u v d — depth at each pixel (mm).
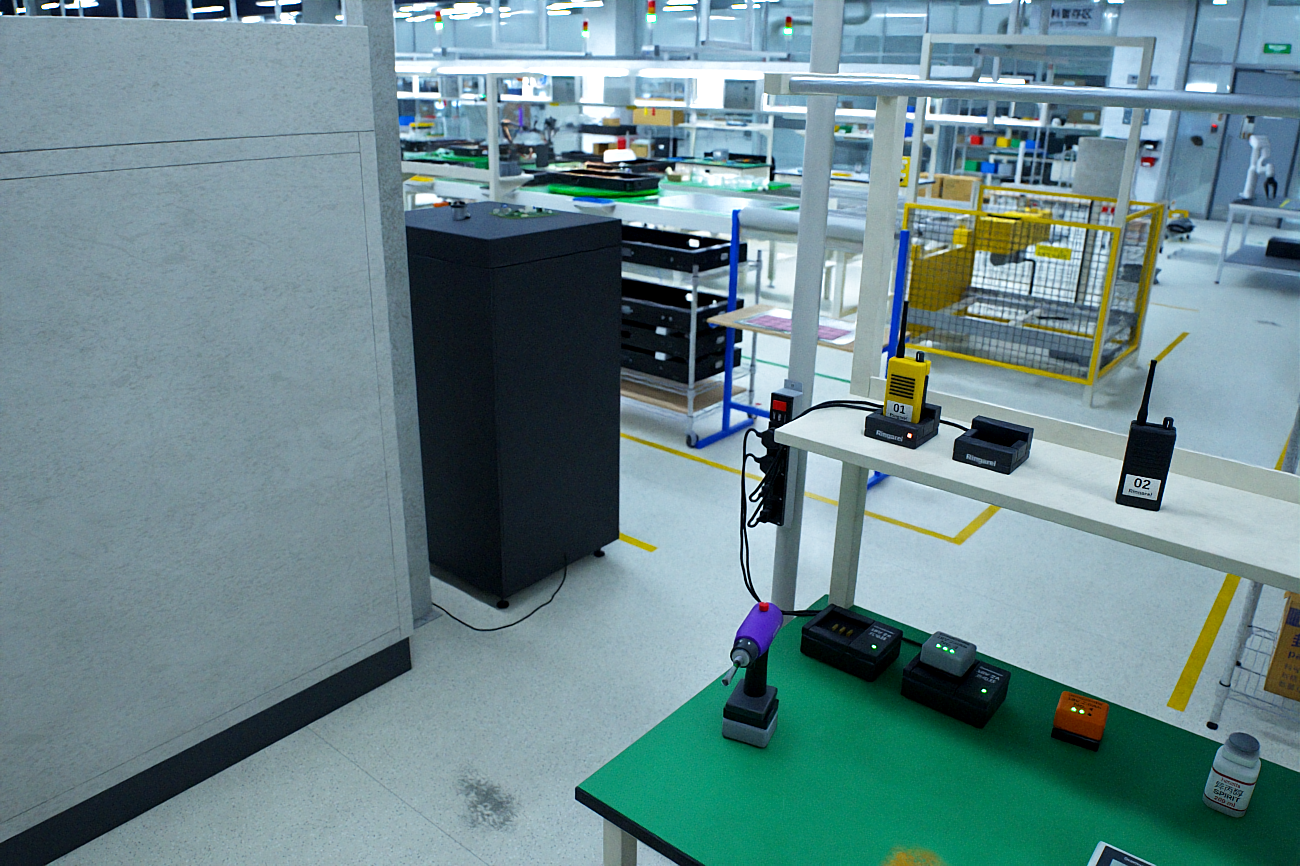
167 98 1950
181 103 1976
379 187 2659
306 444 2429
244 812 2322
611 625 3177
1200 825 1323
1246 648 3082
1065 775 1426
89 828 2196
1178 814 1345
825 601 1905
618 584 3433
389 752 2553
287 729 2595
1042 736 1513
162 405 2106
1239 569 1142
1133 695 2840
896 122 1537
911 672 1582
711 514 3994
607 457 3440
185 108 1985
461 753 2558
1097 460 1442
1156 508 1267
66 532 2002
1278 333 7201
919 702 1586
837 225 4096
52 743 2080
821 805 1364
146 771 2283
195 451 2195
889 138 1549
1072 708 1490
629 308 5003
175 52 1939
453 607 3262
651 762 1447
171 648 2263
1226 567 1152
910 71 5955
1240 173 13124
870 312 1657
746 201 7535
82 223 1881
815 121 1616
